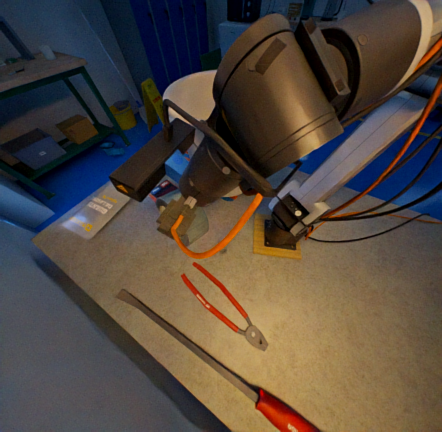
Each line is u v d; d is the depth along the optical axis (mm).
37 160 1656
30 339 251
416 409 277
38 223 1510
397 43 84
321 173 279
